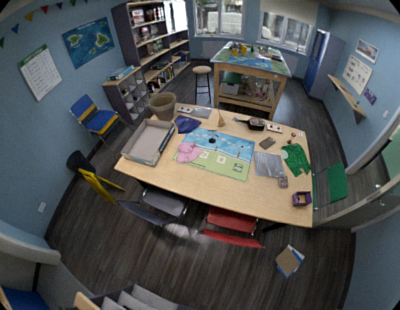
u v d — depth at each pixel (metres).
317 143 2.017
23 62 0.497
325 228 1.189
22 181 0.859
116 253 1.248
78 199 1.621
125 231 1.408
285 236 1.290
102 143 2.218
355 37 0.950
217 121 1.261
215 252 1.275
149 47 2.251
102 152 2.108
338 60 1.734
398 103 0.461
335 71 1.969
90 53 1.368
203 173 0.969
